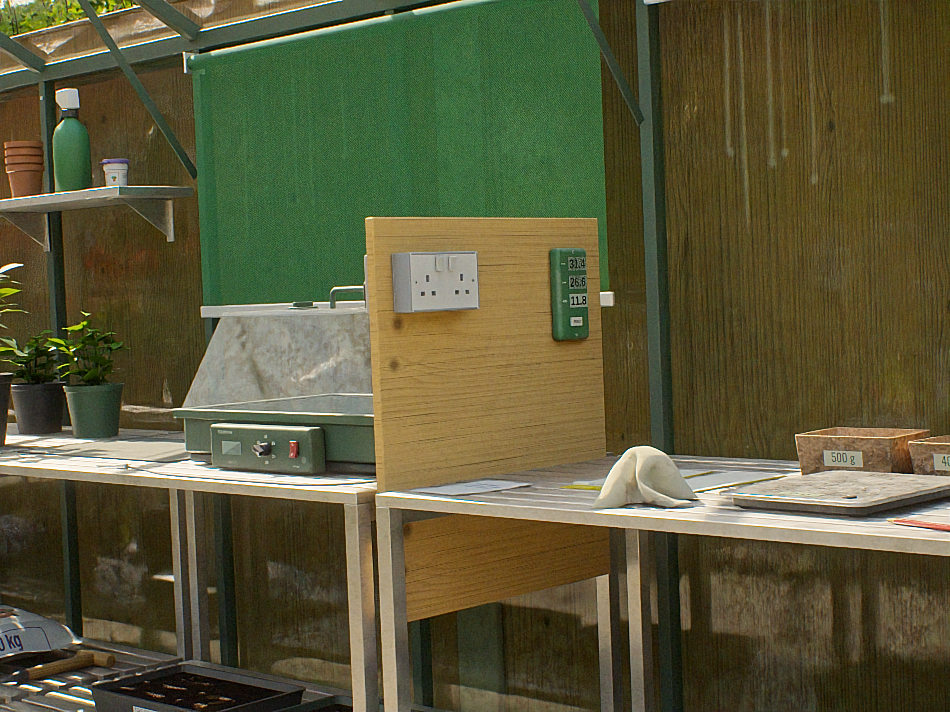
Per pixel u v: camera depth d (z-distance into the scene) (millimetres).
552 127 2962
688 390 3011
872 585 2772
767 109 2860
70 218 4312
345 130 3330
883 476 2222
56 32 4301
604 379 3143
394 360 2484
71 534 4201
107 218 4193
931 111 2652
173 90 3976
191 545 3702
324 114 3370
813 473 2415
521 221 2686
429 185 3179
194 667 3391
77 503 4362
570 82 2928
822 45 2780
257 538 3866
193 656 3721
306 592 3768
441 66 3139
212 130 3619
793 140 2822
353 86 3307
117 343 3687
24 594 4570
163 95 4014
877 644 2773
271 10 3726
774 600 2907
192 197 3959
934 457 2296
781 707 2912
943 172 2646
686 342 3007
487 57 3058
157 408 4108
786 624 2896
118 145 4153
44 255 4400
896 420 2730
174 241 4021
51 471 3023
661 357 2896
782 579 2896
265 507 3845
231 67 3562
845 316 2773
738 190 2902
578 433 2789
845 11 2741
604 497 2183
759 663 2932
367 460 2654
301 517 3764
